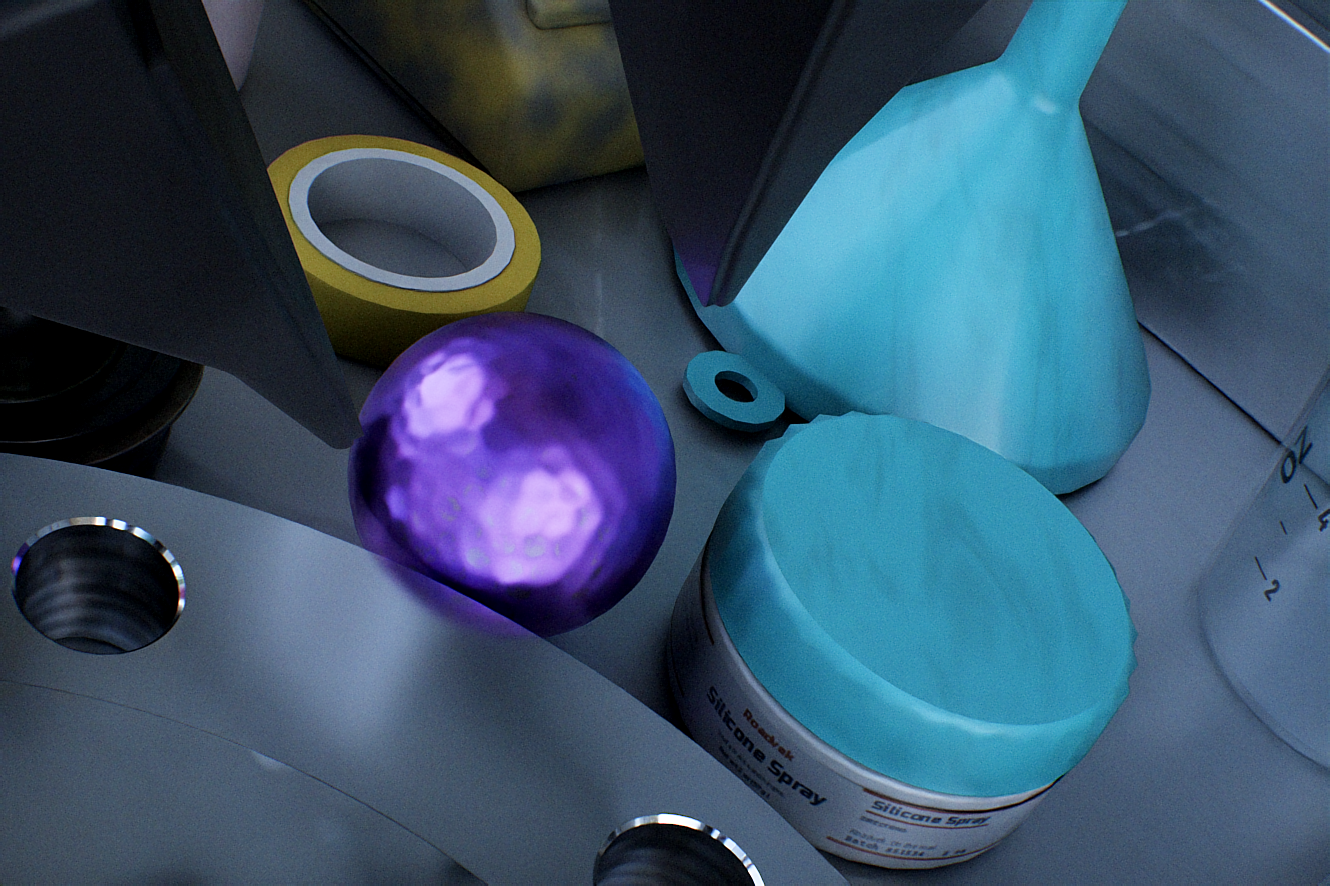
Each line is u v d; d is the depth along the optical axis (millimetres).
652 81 132
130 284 90
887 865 207
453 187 271
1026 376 273
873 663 192
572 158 298
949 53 356
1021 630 206
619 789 177
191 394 208
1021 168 271
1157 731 249
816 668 193
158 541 180
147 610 186
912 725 190
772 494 208
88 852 146
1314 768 256
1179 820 236
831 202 278
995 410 271
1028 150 271
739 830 179
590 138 298
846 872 208
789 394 274
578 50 286
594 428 193
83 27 65
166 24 78
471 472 188
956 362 269
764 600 198
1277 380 327
